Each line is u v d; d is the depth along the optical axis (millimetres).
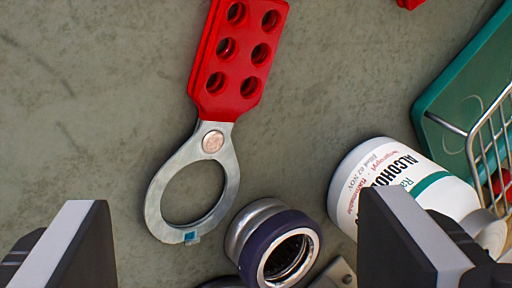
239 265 302
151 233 291
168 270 307
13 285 72
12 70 222
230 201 303
